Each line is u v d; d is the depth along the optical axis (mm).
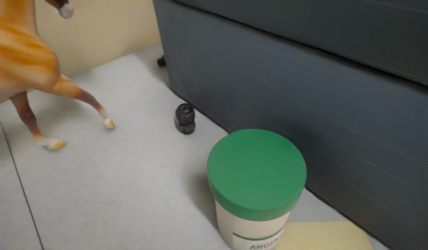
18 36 150
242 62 164
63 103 276
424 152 105
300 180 113
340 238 155
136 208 176
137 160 210
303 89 137
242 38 153
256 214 106
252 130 138
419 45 88
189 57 214
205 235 160
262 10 131
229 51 169
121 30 352
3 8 145
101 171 202
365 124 119
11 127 249
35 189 192
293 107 150
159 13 215
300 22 118
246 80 171
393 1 87
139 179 195
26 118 189
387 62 98
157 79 305
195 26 184
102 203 181
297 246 152
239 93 184
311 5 110
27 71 156
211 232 161
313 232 158
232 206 108
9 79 152
